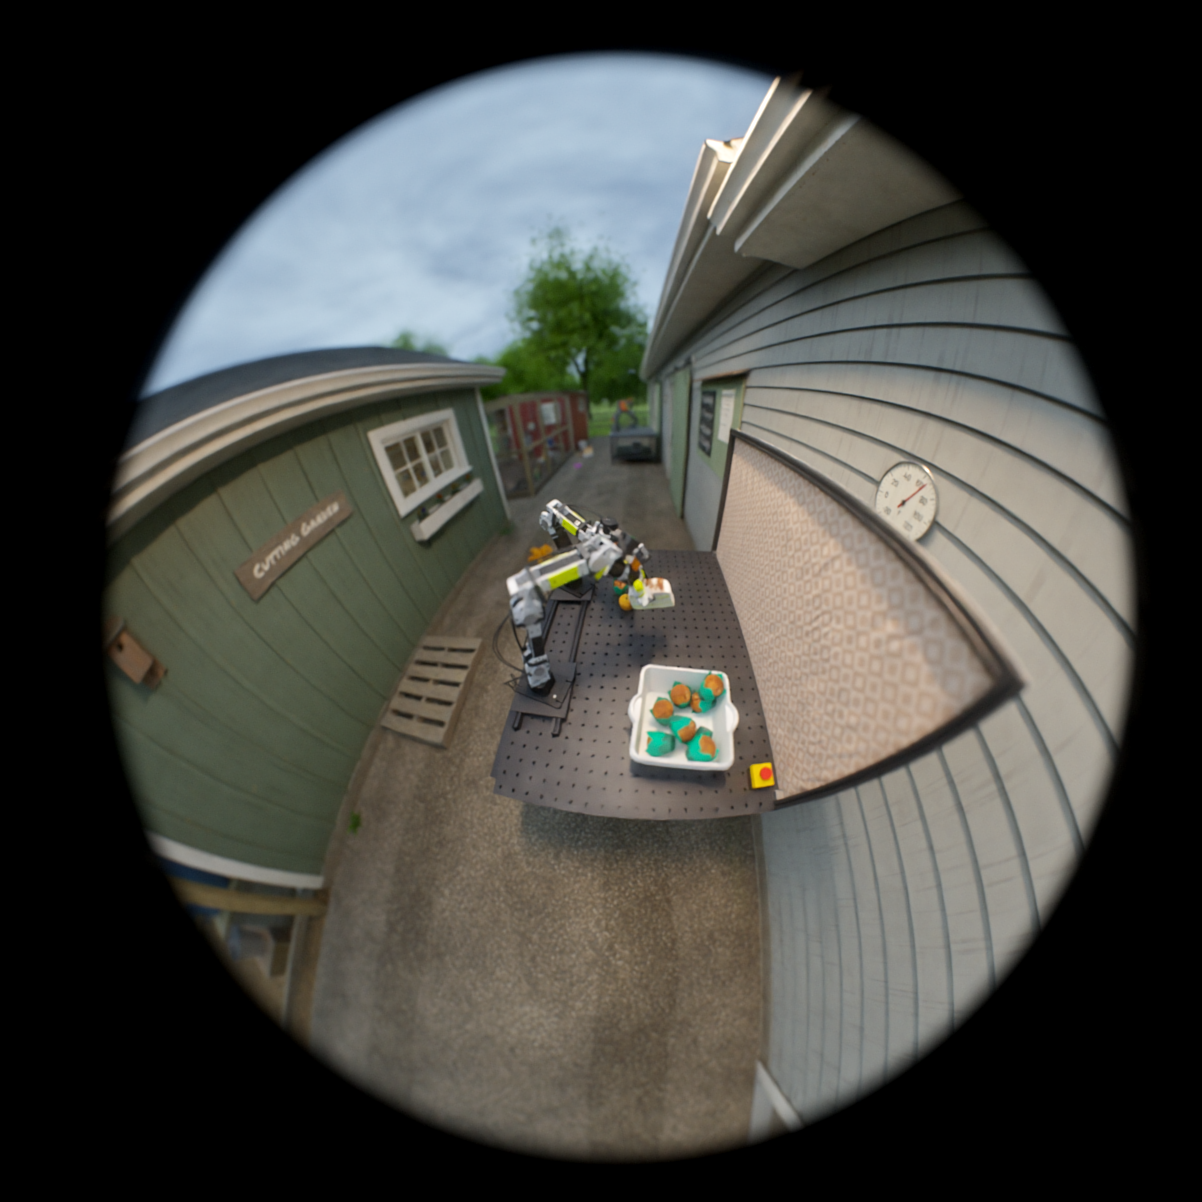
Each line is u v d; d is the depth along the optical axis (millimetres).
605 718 854
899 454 378
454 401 2248
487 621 2488
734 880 923
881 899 239
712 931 735
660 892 934
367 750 1341
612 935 770
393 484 1650
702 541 2718
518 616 635
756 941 638
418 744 1535
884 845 322
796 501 621
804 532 596
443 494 2407
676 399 3236
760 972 497
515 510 4625
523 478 6369
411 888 795
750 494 956
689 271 838
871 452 476
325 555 1097
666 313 1699
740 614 1118
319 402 644
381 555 1649
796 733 588
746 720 800
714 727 778
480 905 829
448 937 638
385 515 1643
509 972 562
